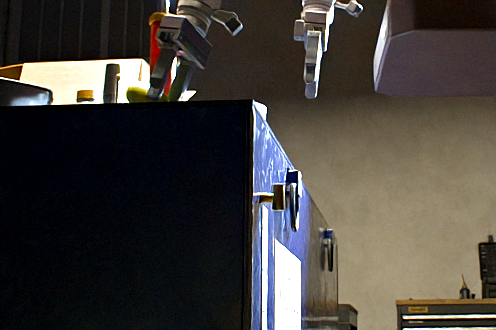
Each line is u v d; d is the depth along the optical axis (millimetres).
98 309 1545
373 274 7408
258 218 1640
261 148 1697
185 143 1602
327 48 7872
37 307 1552
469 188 7520
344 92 7773
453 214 7479
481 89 2016
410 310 6830
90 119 1623
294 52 7883
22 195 1599
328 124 7718
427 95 2058
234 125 1604
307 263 2445
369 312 7341
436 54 1779
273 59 7880
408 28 1658
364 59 7829
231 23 1752
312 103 7768
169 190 1584
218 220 1567
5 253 1577
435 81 1954
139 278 1553
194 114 1613
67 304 1550
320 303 2787
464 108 7676
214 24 7987
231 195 1576
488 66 1856
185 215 1573
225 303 1534
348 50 7856
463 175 7547
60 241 1576
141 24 8019
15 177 1607
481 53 1776
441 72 1892
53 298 1554
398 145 7639
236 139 1598
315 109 7755
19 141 1622
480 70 1882
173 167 1593
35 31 8070
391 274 7399
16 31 8075
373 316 7332
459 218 7468
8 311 1554
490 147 7587
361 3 7947
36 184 1602
